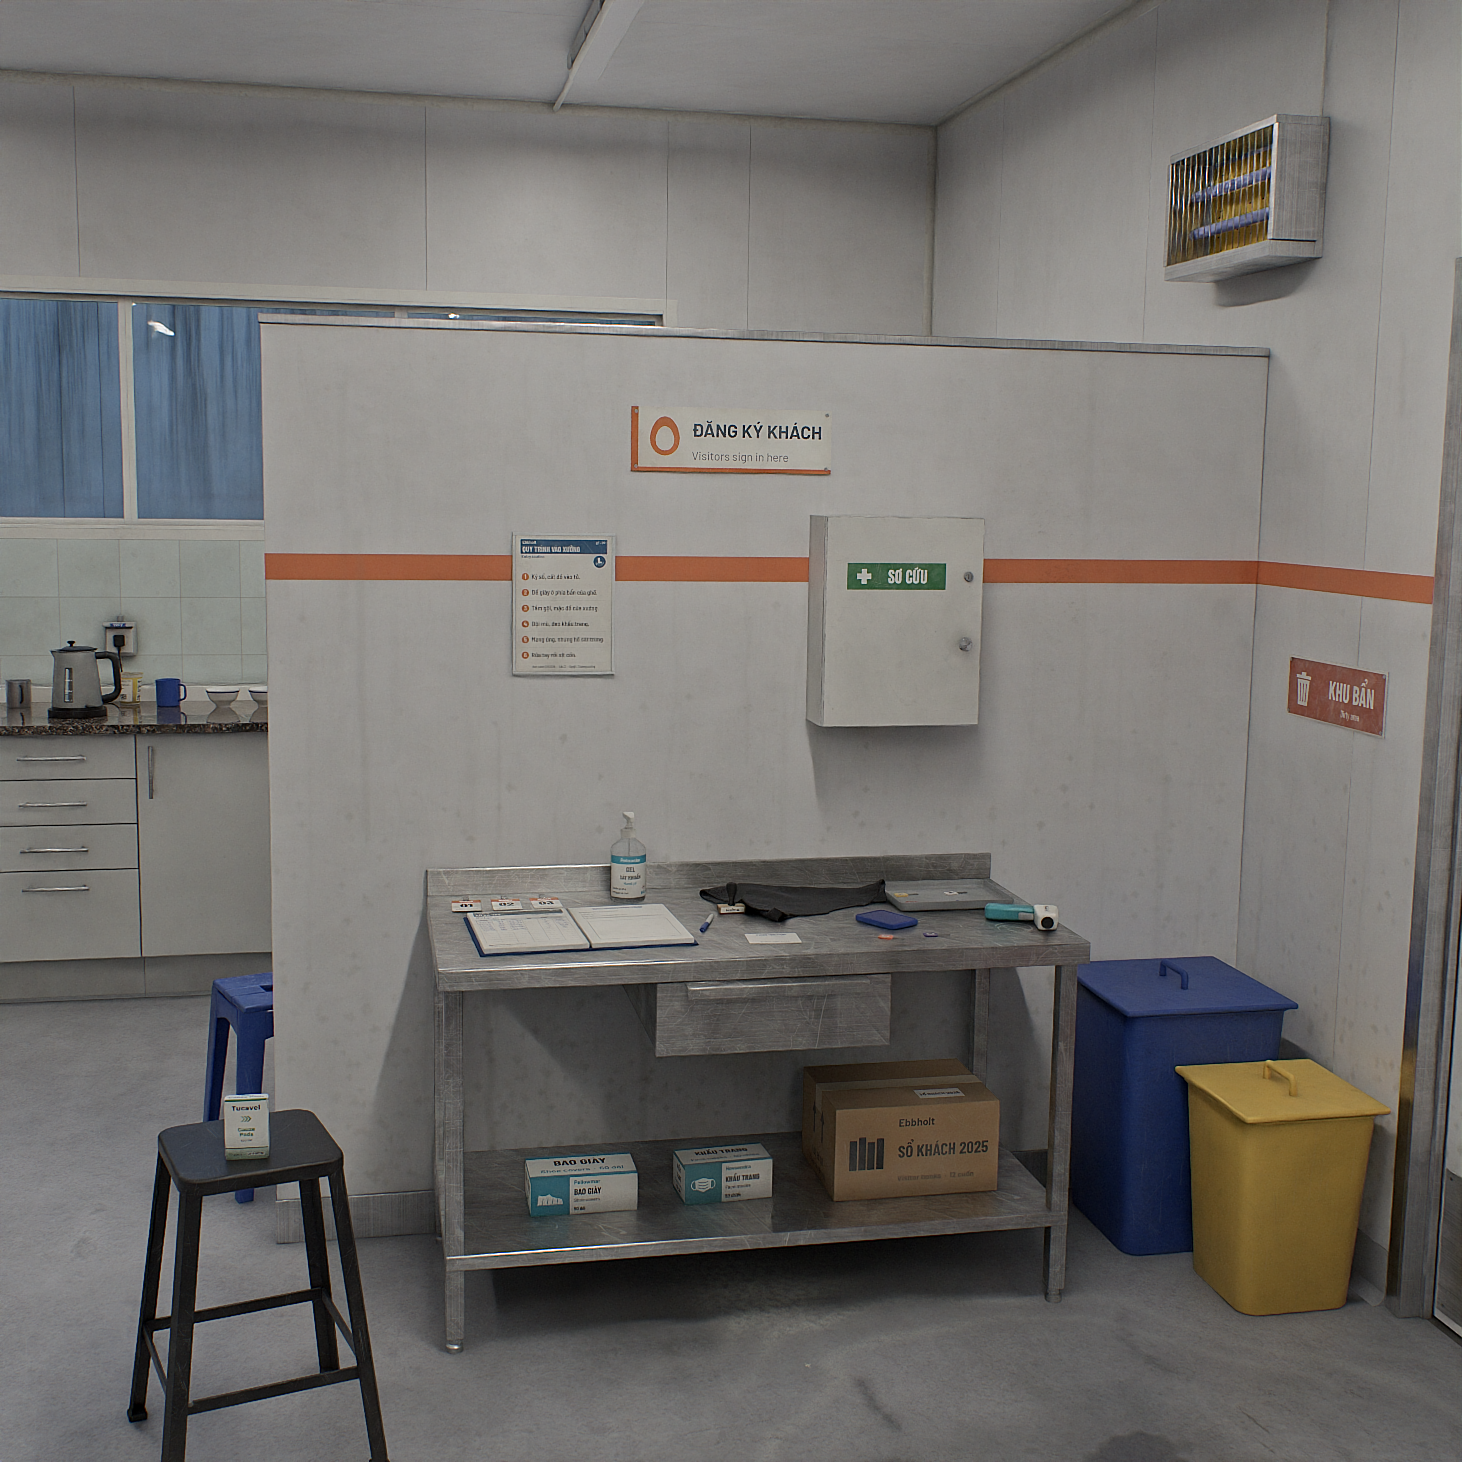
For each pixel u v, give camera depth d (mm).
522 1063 3961
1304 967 3988
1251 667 4204
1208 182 4337
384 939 3860
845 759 4024
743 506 3898
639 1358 3413
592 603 3851
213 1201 4121
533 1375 3342
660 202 6282
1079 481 4053
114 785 5558
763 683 3961
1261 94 4133
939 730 4062
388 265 6118
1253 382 4109
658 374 3822
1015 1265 3849
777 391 3880
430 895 3848
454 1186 3373
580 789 3906
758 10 4921
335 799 3798
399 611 3774
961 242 6206
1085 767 4149
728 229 6344
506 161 6154
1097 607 4103
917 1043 4153
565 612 3842
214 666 6168
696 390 3843
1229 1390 3328
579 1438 3124
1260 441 4132
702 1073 4053
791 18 5000
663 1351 3442
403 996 3885
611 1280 3745
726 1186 3667
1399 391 3597
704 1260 3849
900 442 3953
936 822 4090
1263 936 4169
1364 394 3723
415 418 3728
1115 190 4937
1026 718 4102
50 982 5660
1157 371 4057
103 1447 3071
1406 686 3585
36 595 6016
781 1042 3444
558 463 3802
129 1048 5211
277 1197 3887
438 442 3744
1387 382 3639
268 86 5960
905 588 3841
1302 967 3997
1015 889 4153
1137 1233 3893
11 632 6015
